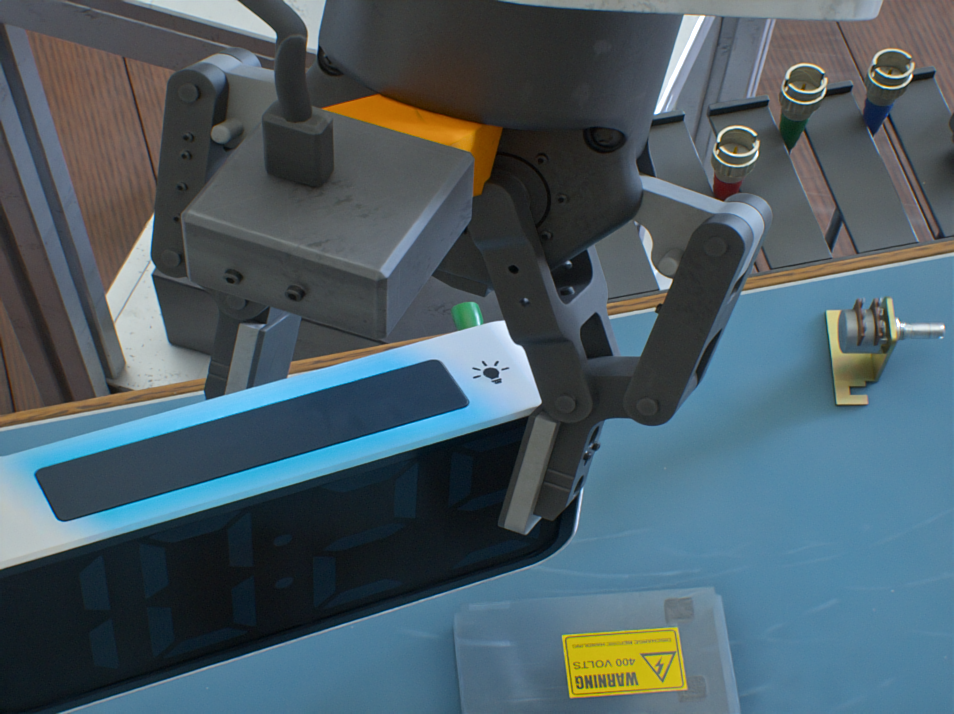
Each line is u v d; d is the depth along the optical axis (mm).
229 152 542
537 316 514
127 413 741
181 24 920
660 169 797
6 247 1202
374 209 437
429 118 476
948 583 718
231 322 554
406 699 695
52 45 1700
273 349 558
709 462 737
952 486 735
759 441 741
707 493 732
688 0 431
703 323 506
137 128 1665
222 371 561
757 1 437
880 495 733
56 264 1212
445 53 472
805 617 712
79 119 1668
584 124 485
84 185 1640
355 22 483
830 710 697
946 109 812
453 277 525
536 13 466
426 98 478
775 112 1685
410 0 471
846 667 704
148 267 1439
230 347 558
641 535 724
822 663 704
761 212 510
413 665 701
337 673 699
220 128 527
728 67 1299
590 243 512
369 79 483
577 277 537
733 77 1306
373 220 435
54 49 1698
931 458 740
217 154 535
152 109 1675
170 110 529
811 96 774
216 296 547
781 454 739
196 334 1383
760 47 1275
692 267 501
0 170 1109
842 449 740
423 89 477
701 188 793
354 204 437
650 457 737
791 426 744
